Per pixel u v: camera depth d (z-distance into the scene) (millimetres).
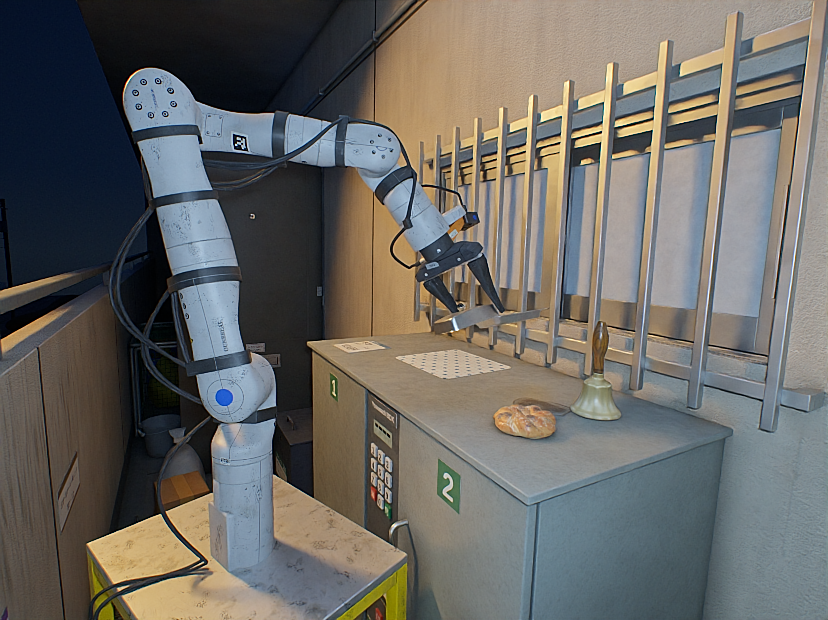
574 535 559
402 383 908
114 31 2523
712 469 709
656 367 784
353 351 1172
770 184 720
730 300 780
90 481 1479
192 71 3090
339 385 1081
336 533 784
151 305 6309
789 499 656
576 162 1049
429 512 715
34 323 1273
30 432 907
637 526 626
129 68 3054
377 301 1951
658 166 750
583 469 561
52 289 1233
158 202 610
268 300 2527
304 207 2554
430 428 683
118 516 2065
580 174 1053
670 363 761
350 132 682
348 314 2281
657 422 725
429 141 1510
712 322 799
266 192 2449
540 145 1078
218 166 669
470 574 622
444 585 685
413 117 1600
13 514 791
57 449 1101
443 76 1418
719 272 794
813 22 559
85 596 1312
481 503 592
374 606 951
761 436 685
